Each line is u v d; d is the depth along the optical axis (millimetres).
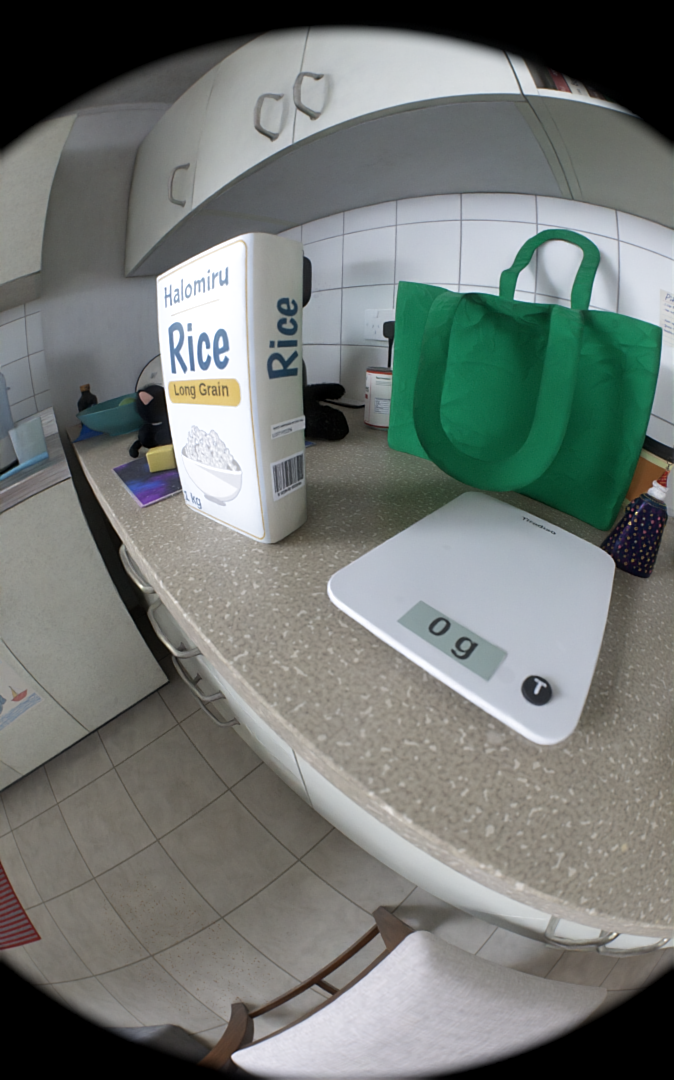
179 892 486
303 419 230
